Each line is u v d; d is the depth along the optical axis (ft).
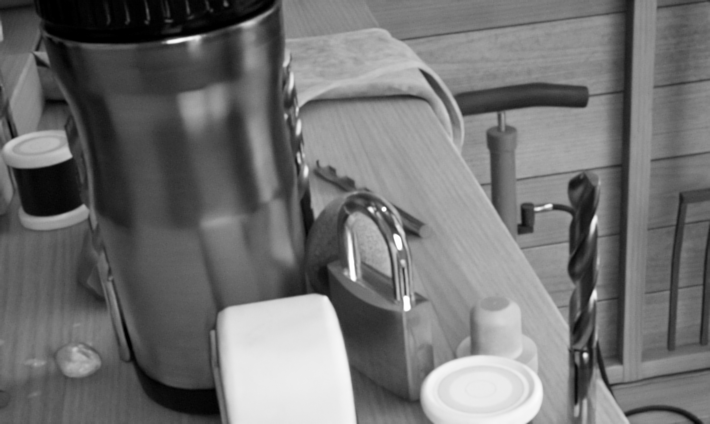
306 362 1.106
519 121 5.564
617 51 5.470
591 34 5.402
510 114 5.536
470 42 5.314
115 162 1.231
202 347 1.340
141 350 1.388
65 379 1.500
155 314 1.327
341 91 2.338
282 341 1.120
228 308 1.193
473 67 5.378
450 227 1.806
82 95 1.191
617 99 5.600
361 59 2.498
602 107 5.607
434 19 5.229
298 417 1.110
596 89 5.550
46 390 1.480
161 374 1.384
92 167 1.269
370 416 1.375
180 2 1.120
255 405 1.098
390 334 1.363
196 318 1.317
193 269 1.281
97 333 1.598
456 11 5.229
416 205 1.886
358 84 2.342
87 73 1.166
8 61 2.366
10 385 1.497
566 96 4.875
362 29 2.792
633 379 6.357
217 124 1.207
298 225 1.371
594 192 1.146
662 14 5.417
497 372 1.203
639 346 6.248
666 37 5.480
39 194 1.882
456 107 2.619
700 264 6.184
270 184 1.283
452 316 1.566
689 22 5.462
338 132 2.201
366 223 1.519
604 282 6.129
